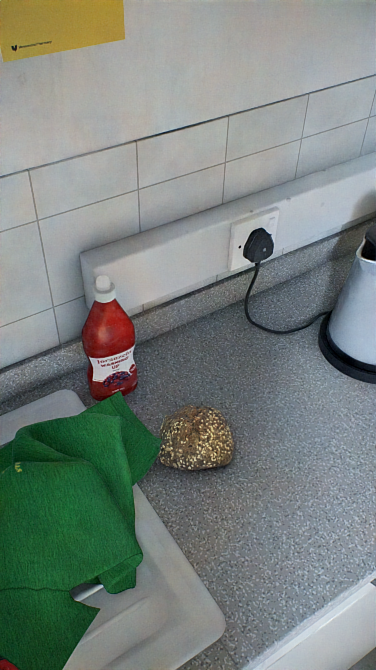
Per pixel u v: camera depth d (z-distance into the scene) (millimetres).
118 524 762
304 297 1124
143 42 715
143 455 836
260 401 941
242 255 964
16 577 702
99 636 692
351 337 952
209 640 684
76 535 754
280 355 1014
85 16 658
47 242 804
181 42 743
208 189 909
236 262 966
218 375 979
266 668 862
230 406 933
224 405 934
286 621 704
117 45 700
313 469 854
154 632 696
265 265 1094
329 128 977
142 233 881
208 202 926
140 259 856
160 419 912
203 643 682
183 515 798
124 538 744
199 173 880
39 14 631
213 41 767
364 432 903
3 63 642
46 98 691
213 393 951
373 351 942
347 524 794
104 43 690
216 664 670
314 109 932
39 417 906
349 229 1183
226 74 809
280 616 708
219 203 941
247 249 948
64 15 645
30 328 880
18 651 649
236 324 1067
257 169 942
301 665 1009
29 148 716
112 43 695
